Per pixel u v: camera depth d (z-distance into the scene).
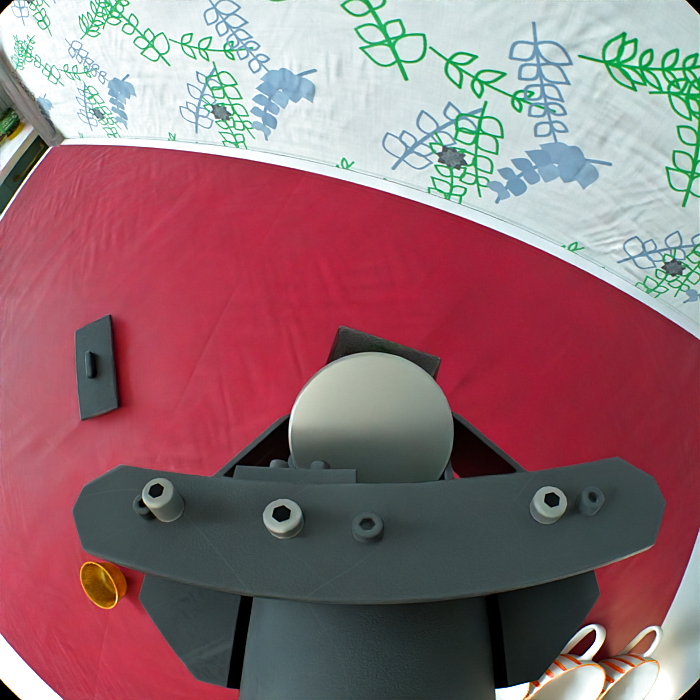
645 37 0.126
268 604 0.058
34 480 0.354
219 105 0.412
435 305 0.404
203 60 0.331
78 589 0.308
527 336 0.388
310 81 0.336
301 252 0.431
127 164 0.512
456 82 0.276
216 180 0.477
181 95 0.403
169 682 0.271
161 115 0.457
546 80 0.226
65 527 0.336
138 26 0.272
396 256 0.424
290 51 0.299
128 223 0.466
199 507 0.053
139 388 0.389
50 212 0.500
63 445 0.370
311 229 0.440
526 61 0.218
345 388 0.085
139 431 0.374
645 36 0.125
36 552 0.320
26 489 0.349
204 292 0.422
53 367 0.403
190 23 0.270
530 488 0.053
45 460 0.363
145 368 0.396
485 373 0.379
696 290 0.328
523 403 0.367
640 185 0.266
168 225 0.458
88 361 0.376
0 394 0.395
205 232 0.449
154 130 0.501
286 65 0.320
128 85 0.392
